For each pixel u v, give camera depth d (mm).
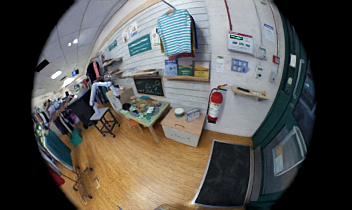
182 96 1248
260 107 719
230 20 391
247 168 612
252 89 695
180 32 533
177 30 529
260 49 384
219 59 736
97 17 451
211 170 806
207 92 1024
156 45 931
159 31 591
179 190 641
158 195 581
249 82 680
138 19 726
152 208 394
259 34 296
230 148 1005
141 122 1080
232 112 1006
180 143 1283
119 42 1120
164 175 845
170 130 1183
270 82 492
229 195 396
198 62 836
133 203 411
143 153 1159
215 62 780
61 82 1828
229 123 1127
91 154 958
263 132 695
